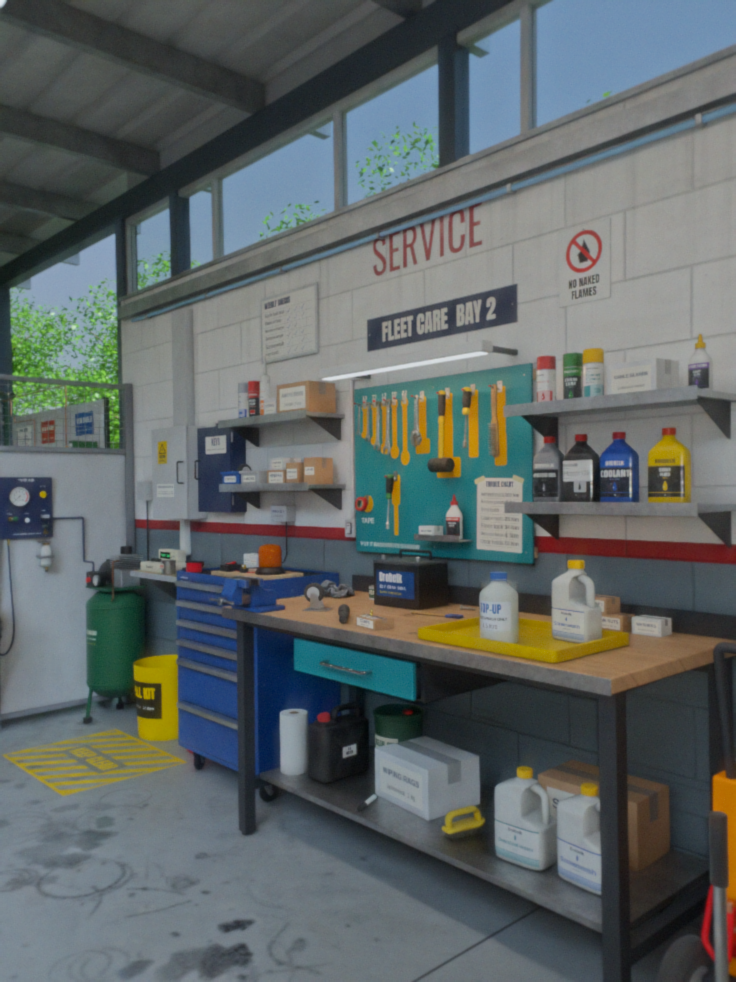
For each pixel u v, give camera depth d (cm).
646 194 261.8
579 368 268.2
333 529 380.4
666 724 259.9
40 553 490.7
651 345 261.2
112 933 254.9
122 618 480.7
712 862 154.4
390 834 270.5
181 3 355.5
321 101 384.8
